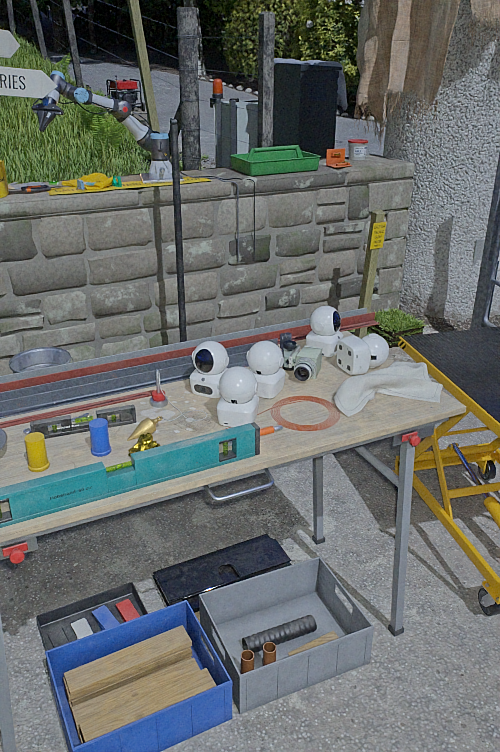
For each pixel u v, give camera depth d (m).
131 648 1.830
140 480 1.298
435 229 3.944
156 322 3.503
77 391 1.631
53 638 1.961
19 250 3.056
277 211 3.550
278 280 3.745
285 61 4.971
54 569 2.231
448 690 1.819
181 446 1.315
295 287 3.815
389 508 2.518
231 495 1.348
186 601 1.906
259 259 3.619
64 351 3.194
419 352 2.258
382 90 3.796
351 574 2.208
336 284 3.932
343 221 3.774
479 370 2.136
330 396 1.640
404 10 3.509
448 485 2.647
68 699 1.756
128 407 1.507
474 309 3.822
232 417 1.490
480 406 1.929
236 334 1.926
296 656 1.738
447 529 2.237
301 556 2.285
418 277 4.087
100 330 3.399
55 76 3.063
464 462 2.468
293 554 2.294
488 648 1.943
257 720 1.738
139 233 3.265
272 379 1.607
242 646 1.933
